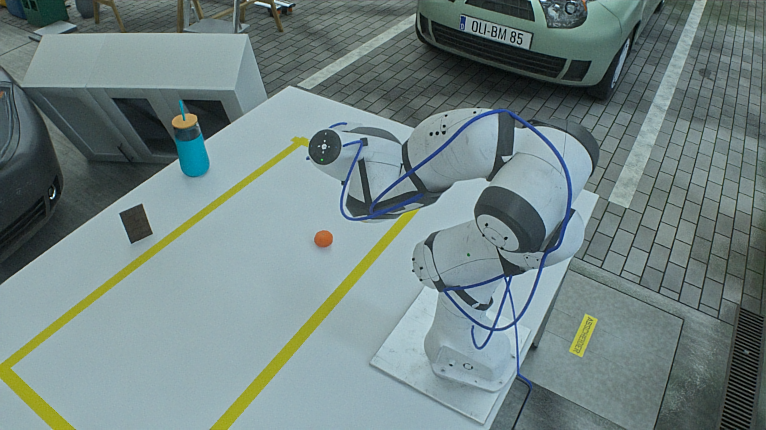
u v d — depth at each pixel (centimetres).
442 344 117.6
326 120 202.2
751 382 214.2
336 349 127.3
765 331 233.0
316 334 130.3
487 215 70.0
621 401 207.3
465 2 355.3
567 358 222.6
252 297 138.3
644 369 218.5
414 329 130.9
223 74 249.8
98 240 151.9
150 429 110.1
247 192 169.7
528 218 67.7
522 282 144.5
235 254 149.5
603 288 252.1
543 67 354.9
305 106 209.6
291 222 159.8
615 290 251.3
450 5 362.4
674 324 236.3
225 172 177.1
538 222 68.2
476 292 108.8
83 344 125.1
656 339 230.1
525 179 69.3
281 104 210.4
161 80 248.7
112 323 130.3
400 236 156.6
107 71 251.5
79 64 253.7
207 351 125.5
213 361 123.5
